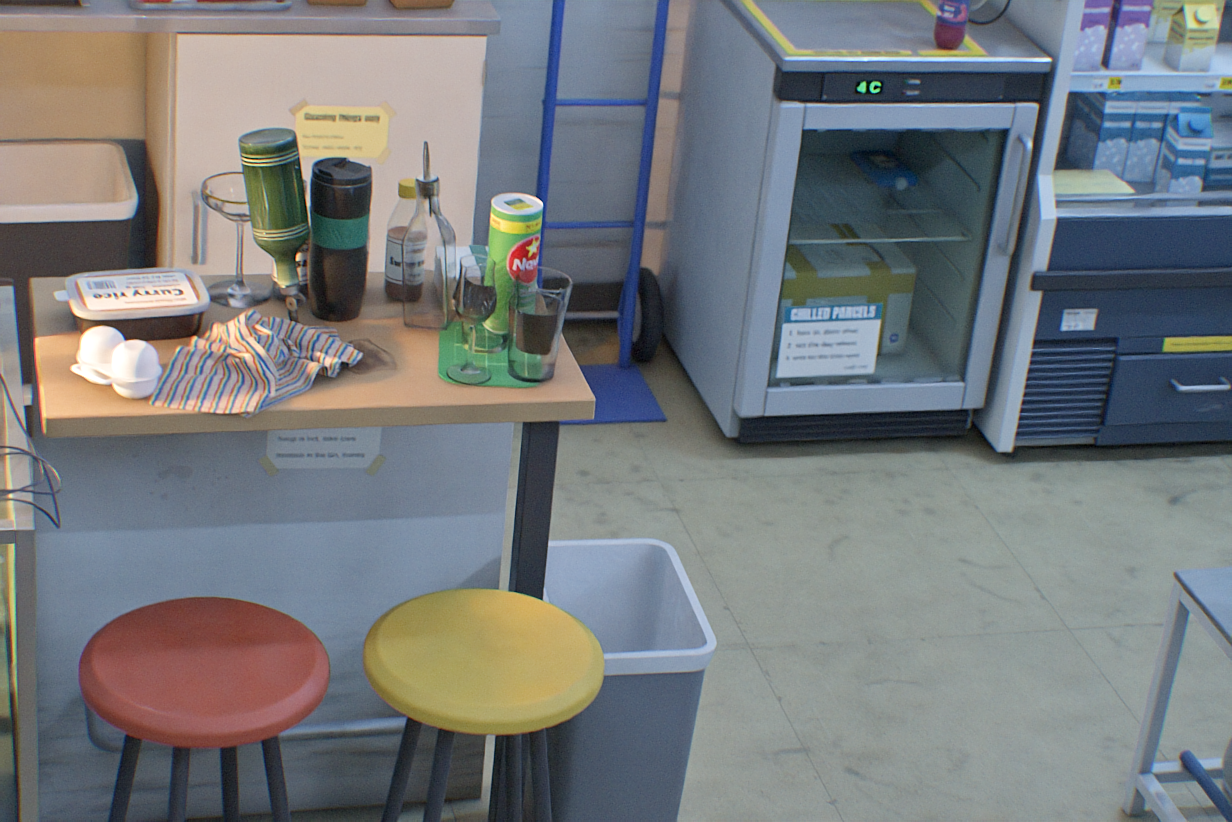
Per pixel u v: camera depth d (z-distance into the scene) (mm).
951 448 5057
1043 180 4766
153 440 3425
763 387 4839
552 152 5223
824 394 4881
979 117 4673
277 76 4449
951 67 4604
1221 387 4983
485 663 3073
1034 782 4026
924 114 4642
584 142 5230
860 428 4964
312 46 4439
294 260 3197
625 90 5197
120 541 3487
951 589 4553
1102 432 5027
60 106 4900
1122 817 3961
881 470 4944
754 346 4790
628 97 5206
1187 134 4968
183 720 2912
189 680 2981
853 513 4776
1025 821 3928
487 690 3020
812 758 4030
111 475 3435
